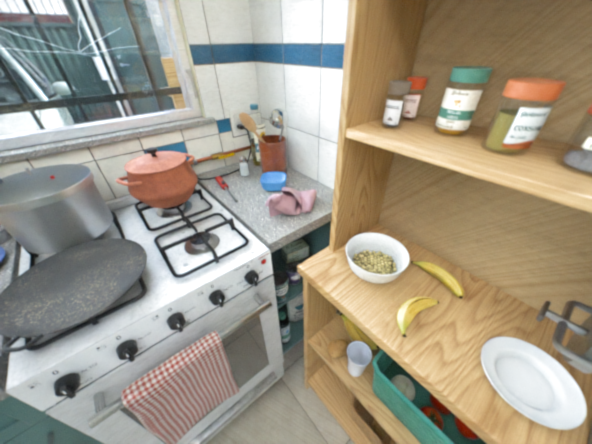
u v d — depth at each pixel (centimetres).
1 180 59.0
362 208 72.6
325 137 89.0
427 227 71.0
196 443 89.9
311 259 71.5
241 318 67.5
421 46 54.3
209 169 110.8
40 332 45.5
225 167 114.3
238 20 91.9
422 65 55.6
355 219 73.0
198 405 70.1
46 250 62.3
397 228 79.4
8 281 60.9
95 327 51.6
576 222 46.5
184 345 64.7
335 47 71.5
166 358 62.7
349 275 66.5
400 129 51.0
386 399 72.6
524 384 44.8
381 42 47.3
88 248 64.4
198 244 69.1
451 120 44.9
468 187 58.4
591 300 49.4
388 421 72.4
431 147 42.4
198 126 99.5
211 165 110.6
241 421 110.8
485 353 47.7
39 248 61.7
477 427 41.0
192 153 102.9
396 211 77.0
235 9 89.7
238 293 70.0
